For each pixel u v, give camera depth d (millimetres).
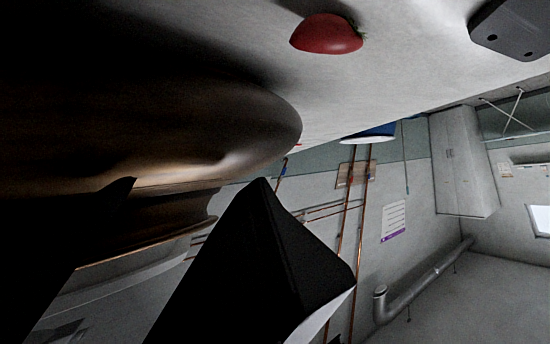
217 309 55
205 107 76
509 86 2378
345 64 122
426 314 1507
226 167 86
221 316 54
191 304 58
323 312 56
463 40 113
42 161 50
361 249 1594
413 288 1584
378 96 188
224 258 65
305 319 50
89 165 56
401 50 115
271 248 63
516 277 1795
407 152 2485
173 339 53
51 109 52
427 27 97
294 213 1385
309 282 58
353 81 148
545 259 1911
